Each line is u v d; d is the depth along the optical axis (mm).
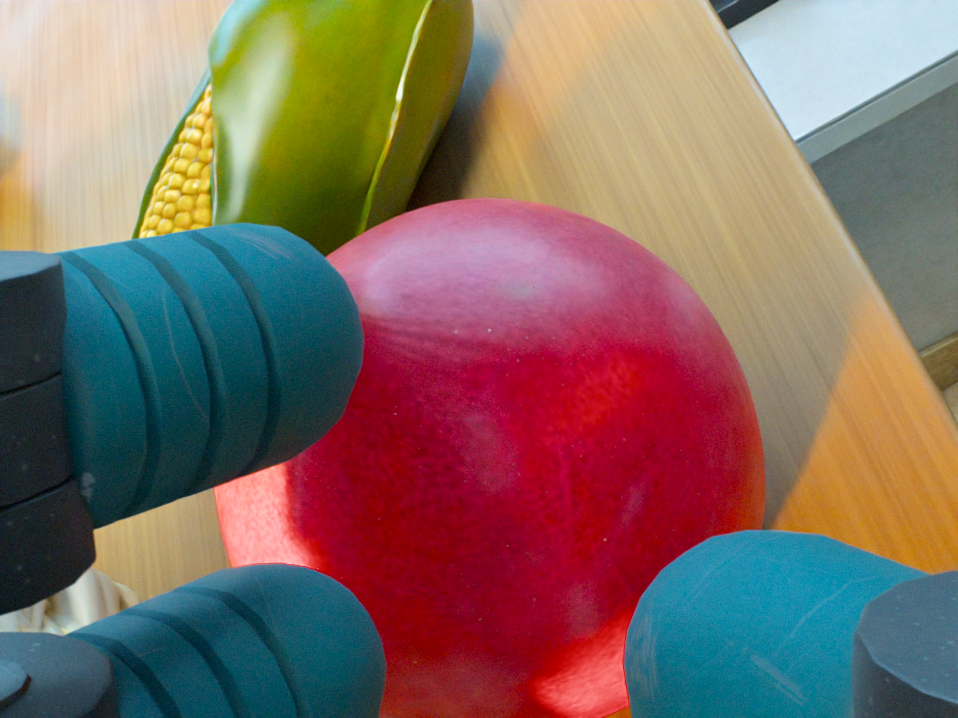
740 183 273
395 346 161
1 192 431
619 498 161
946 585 112
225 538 184
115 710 107
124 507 106
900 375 233
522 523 158
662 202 281
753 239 264
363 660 130
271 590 128
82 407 99
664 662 123
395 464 159
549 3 332
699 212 275
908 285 1050
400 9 289
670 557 168
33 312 94
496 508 157
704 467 170
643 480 163
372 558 162
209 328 109
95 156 410
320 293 120
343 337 122
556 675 169
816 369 243
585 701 178
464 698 171
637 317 169
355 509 162
